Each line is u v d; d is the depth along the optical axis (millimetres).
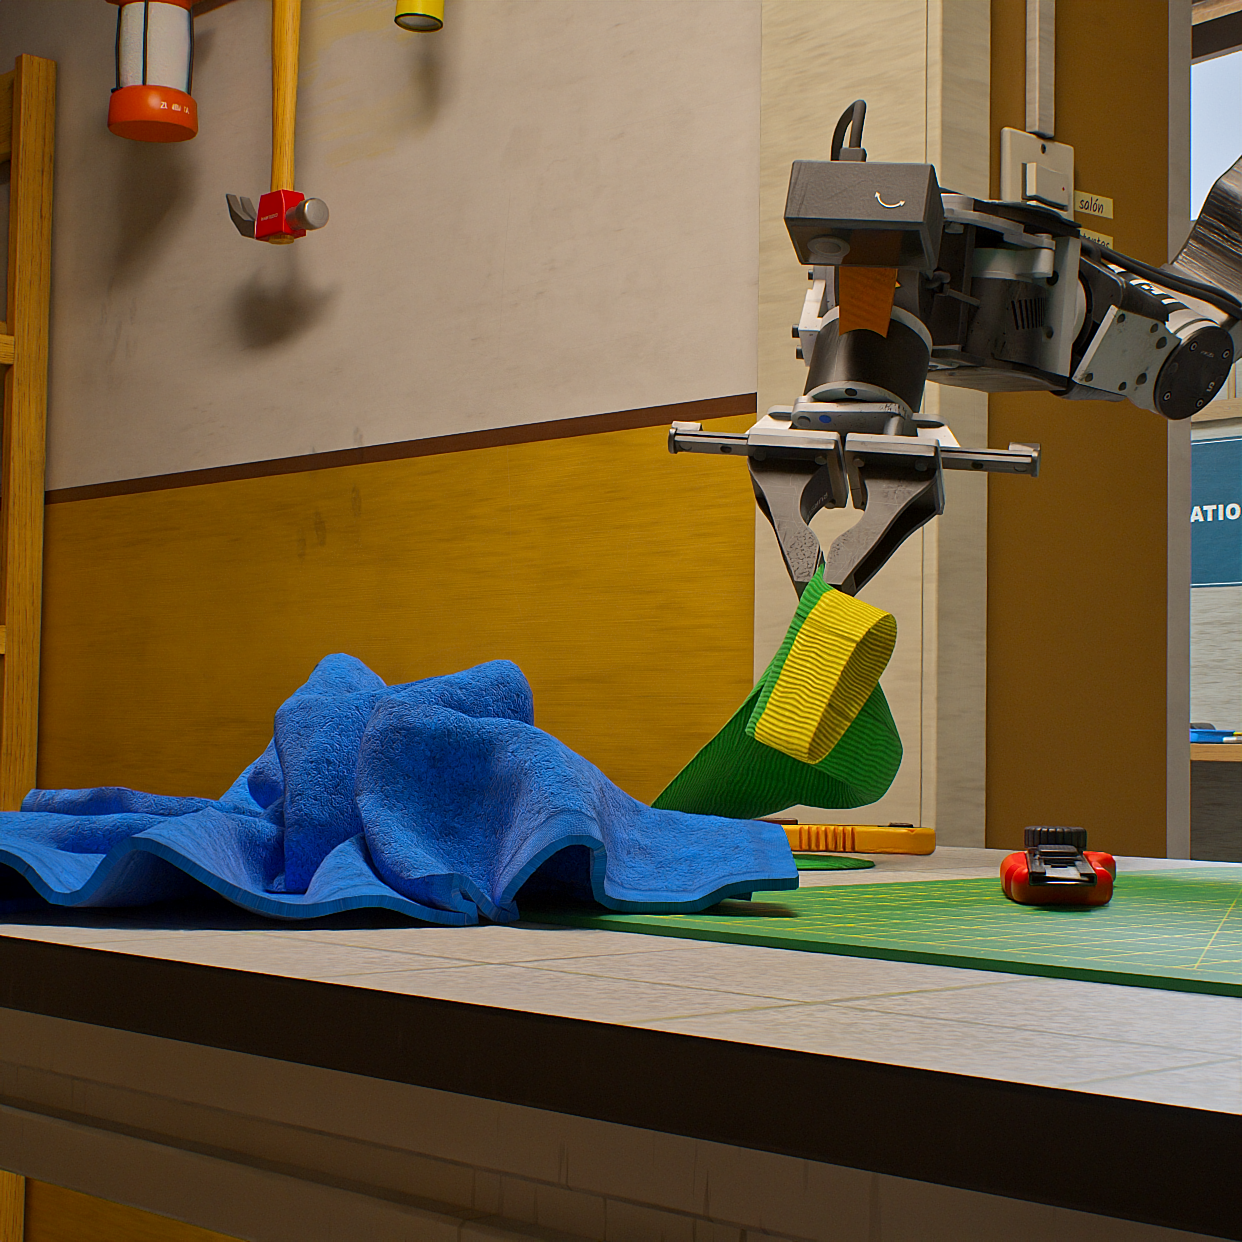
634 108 1766
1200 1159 359
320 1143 554
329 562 2035
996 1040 438
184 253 2240
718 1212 445
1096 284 1214
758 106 1667
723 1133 432
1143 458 1657
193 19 2156
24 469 2397
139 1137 596
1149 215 1671
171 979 566
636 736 1730
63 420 2401
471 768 717
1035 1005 497
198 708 2182
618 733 1745
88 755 2330
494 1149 493
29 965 615
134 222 2313
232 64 2192
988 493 1537
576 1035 462
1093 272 1216
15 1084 657
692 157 1715
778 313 1595
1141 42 1671
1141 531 1653
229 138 2190
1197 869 990
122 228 2330
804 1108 418
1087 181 1622
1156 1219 364
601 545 1770
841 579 1038
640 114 1760
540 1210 497
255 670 2114
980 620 1509
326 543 2040
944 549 1486
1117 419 1637
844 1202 423
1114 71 1647
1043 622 1573
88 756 2330
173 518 2231
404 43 1989
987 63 1531
